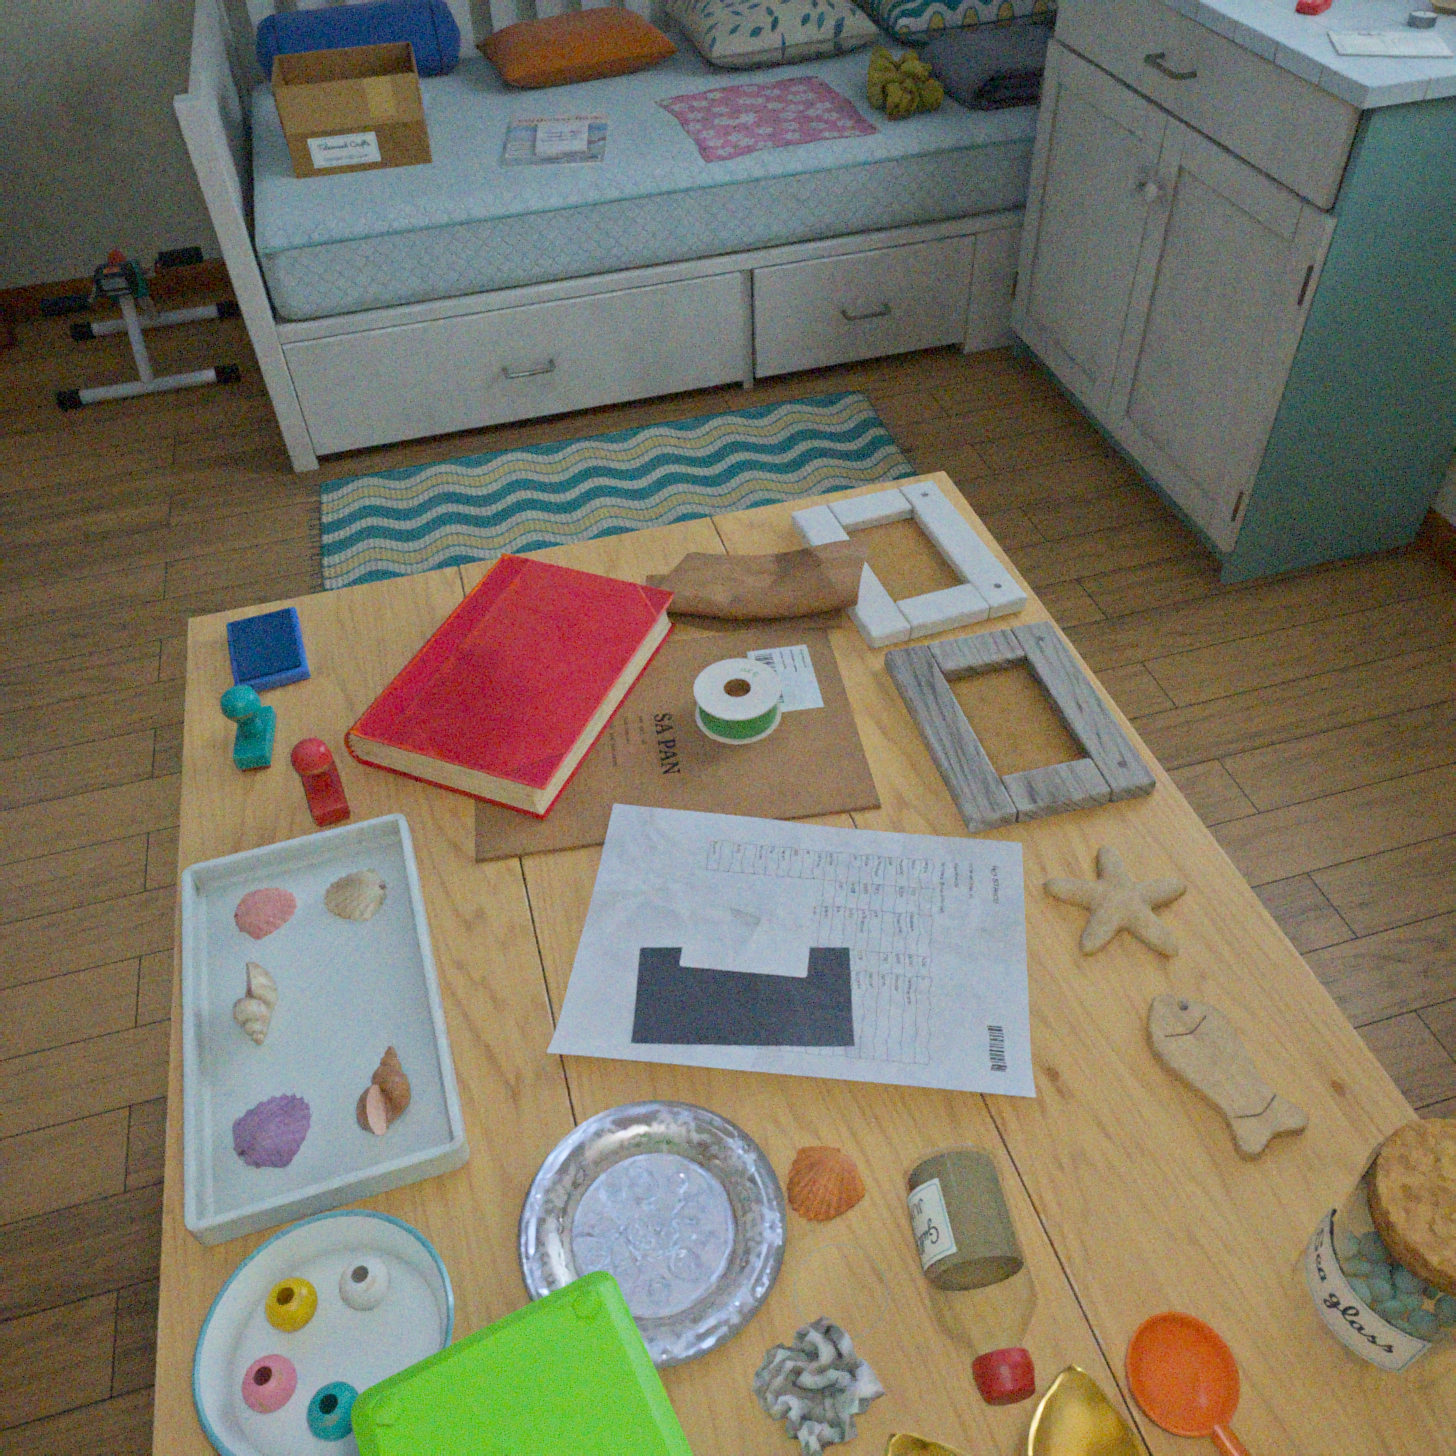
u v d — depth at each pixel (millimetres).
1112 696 2069
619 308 2576
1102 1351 645
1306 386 1991
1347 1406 622
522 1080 764
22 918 1815
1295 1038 767
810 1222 696
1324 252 1824
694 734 966
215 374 2875
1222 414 2139
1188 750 1977
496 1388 465
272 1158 719
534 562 1069
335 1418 608
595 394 2696
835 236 2646
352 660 1047
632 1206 704
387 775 951
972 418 2693
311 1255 685
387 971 817
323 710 1004
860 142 2523
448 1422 458
